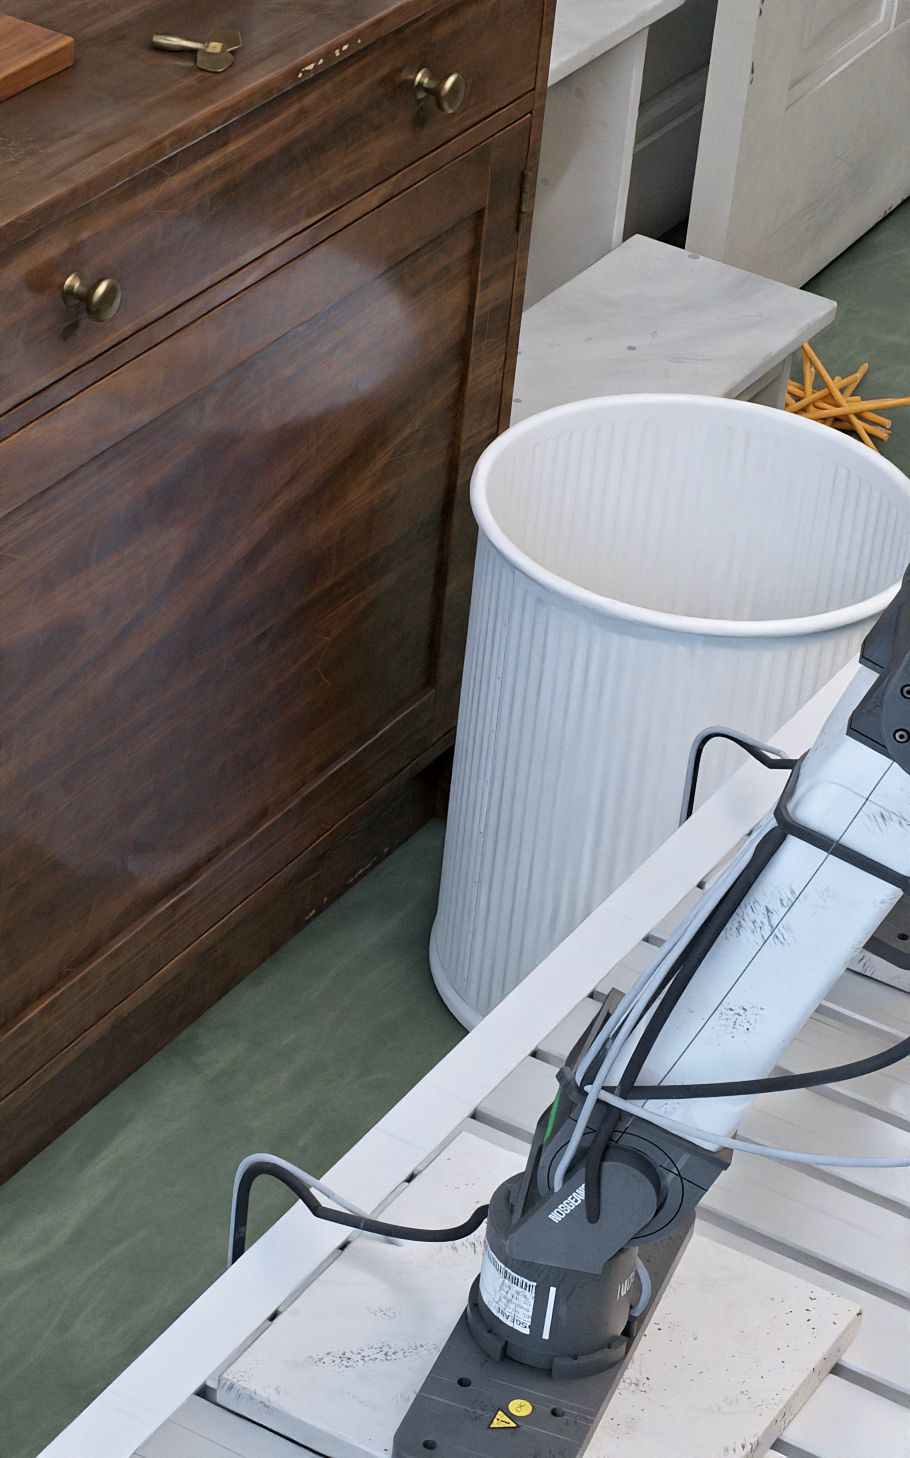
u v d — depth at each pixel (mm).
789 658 2793
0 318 2398
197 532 2725
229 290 2630
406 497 2991
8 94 2486
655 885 1965
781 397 3618
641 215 4182
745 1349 1655
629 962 1904
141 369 2566
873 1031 1882
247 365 2702
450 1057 1835
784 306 3568
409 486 2989
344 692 3018
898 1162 1400
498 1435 1585
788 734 2092
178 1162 2883
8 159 2417
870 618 2821
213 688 2827
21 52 2503
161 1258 2793
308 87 2625
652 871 1975
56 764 2668
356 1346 1637
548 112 3613
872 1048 1863
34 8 2613
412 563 3041
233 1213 1768
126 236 2491
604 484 3060
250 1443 1606
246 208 2611
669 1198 1557
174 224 2537
